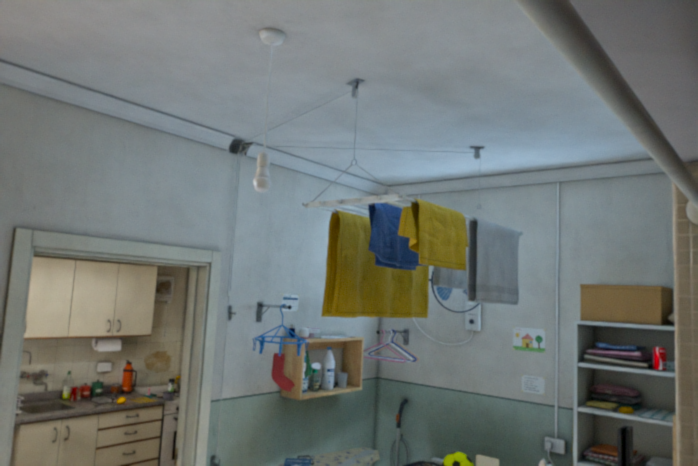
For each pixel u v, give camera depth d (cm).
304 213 369.0
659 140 46.3
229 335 316.8
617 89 35.7
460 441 378.4
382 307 267.7
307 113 270.6
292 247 359.1
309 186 373.7
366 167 377.3
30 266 235.1
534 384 351.8
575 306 342.0
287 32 187.5
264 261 339.7
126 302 506.6
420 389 402.4
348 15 174.1
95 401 481.2
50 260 455.9
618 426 317.6
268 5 170.4
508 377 362.9
